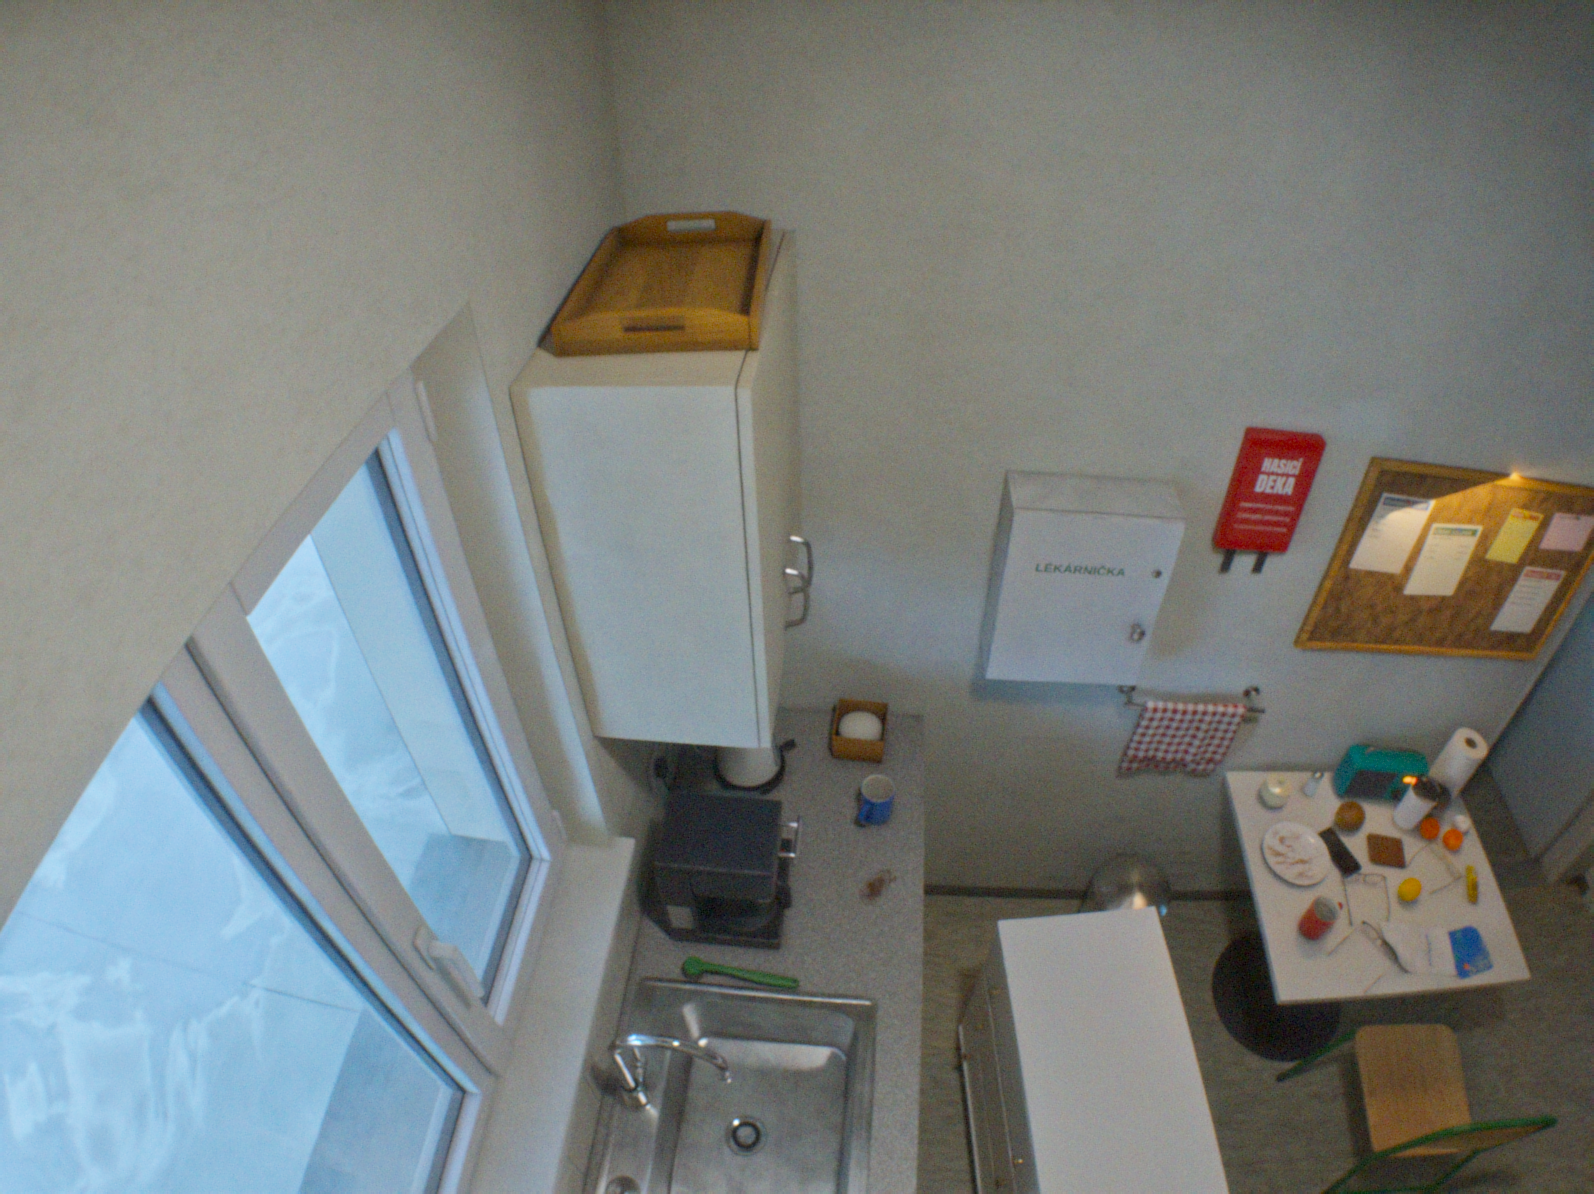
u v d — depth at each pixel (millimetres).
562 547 1237
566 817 1608
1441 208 1273
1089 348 1590
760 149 1412
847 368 1683
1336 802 2212
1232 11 1139
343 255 684
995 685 2218
